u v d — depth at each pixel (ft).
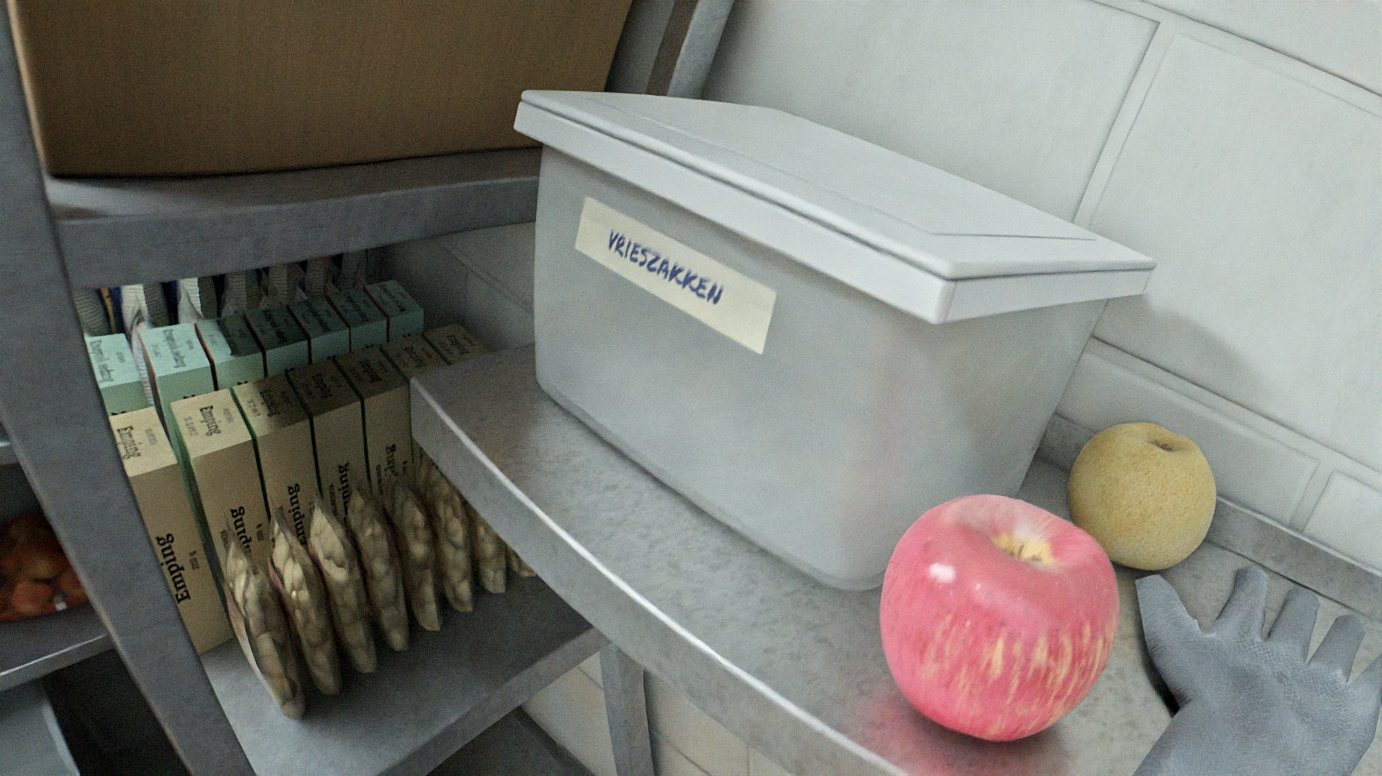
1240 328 1.427
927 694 0.722
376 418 0.937
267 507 0.597
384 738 0.802
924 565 0.703
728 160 0.649
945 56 1.249
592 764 2.165
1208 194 1.339
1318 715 1.166
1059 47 1.242
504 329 1.507
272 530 0.557
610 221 0.671
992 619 0.701
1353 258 1.367
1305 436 1.501
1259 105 1.274
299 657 0.667
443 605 1.176
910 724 0.776
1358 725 1.153
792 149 0.832
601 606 0.684
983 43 1.240
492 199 0.765
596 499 0.736
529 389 0.789
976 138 1.313
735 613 0.752
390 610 0.921
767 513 0.840
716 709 0.714
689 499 0.845
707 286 0.701
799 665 0.751
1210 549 1.531
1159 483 1.223
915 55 1.248
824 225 0.644
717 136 0.726
